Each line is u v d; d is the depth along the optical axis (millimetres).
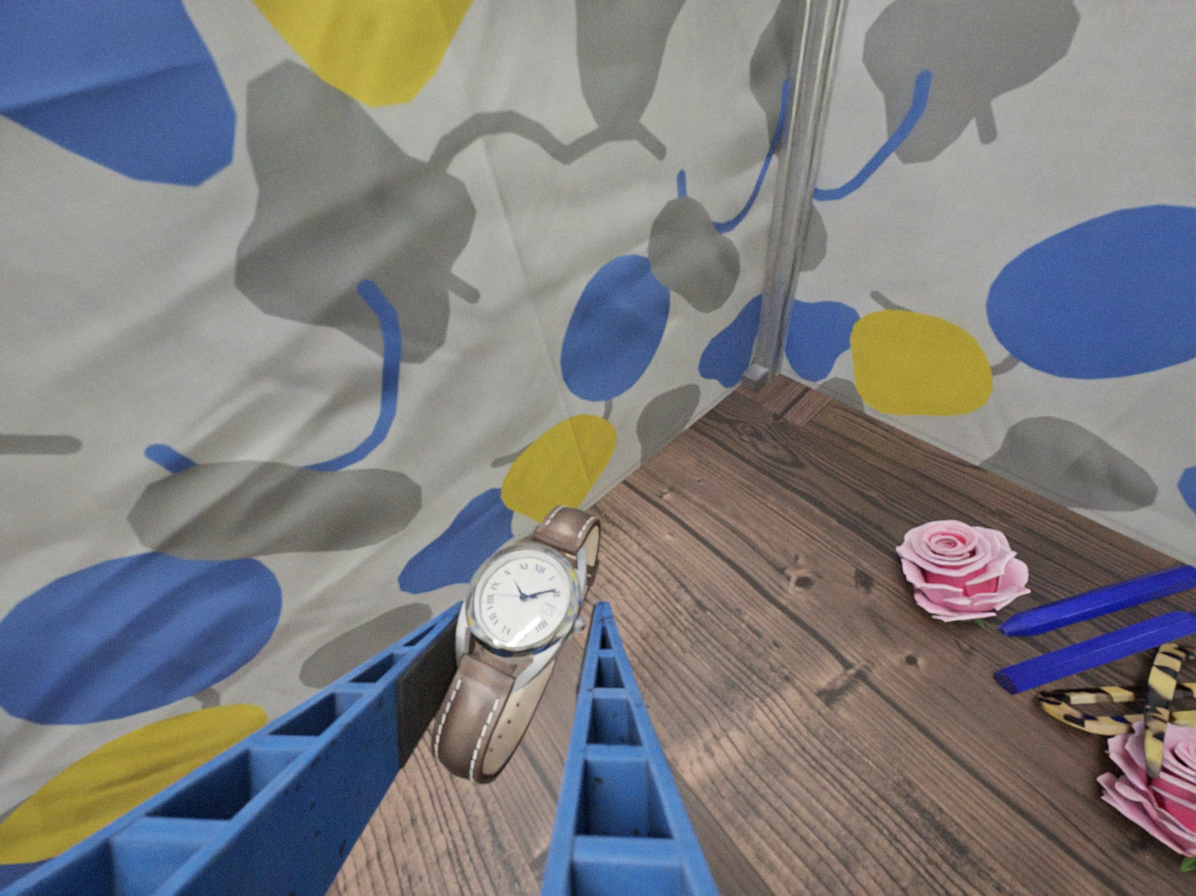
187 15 117
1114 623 257
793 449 376
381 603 273
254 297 156
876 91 255
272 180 144
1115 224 214
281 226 151
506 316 226
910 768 230
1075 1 187
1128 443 259
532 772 256
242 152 136
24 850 205
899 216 282
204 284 146
